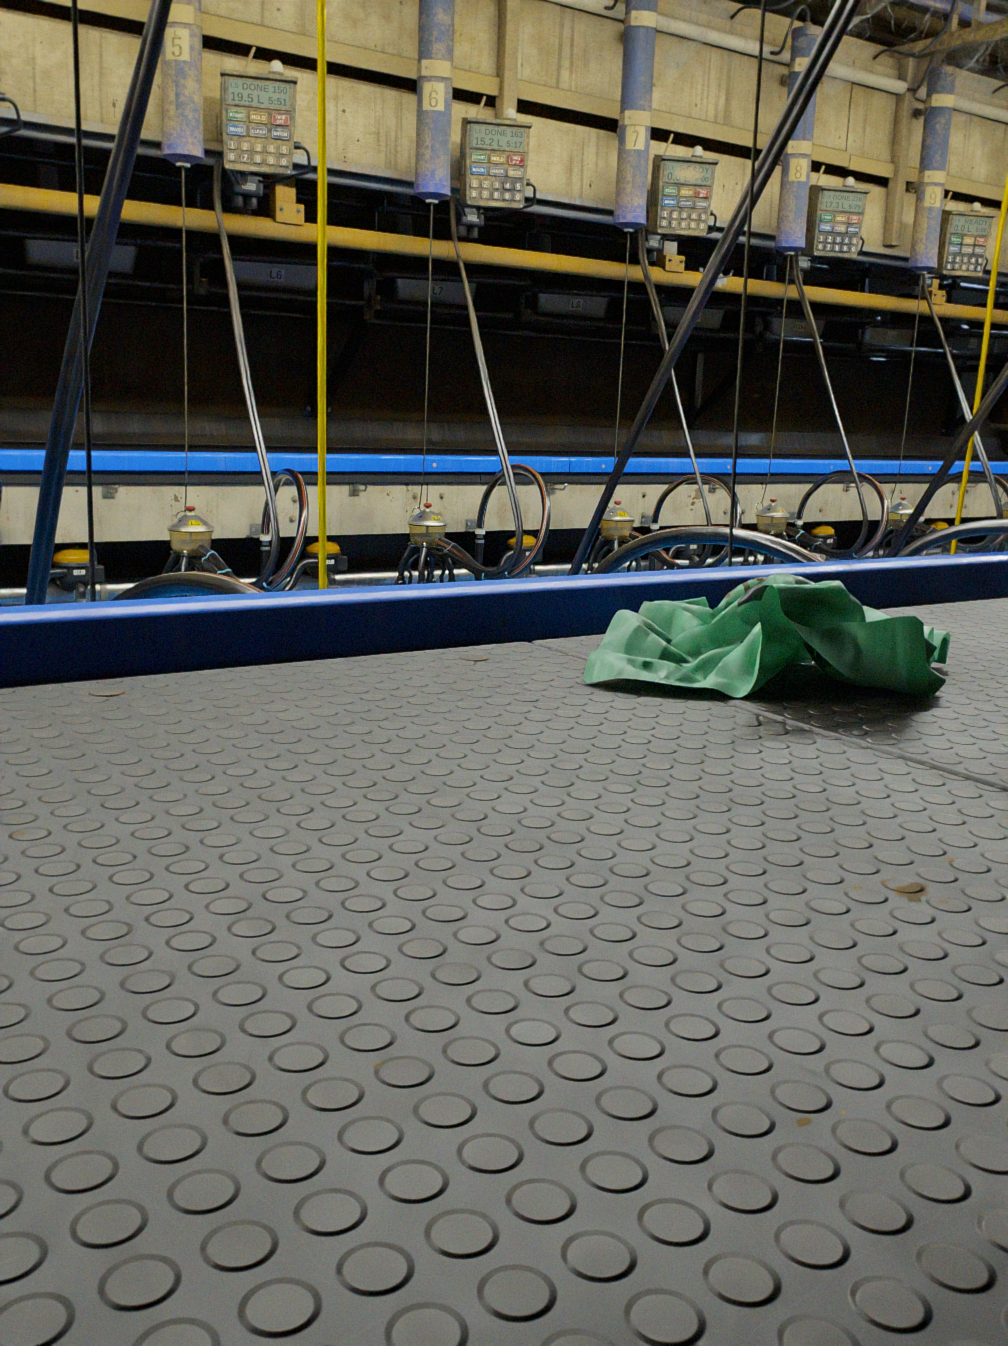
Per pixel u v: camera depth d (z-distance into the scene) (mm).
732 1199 332
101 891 520
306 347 5500
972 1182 344
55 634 904
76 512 3365
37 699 836
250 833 595
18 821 600
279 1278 296
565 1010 433
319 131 2252
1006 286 7781
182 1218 316
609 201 4203
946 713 899
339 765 712
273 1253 304
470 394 6022
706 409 6717
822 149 4678
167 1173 334
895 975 470
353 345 5230
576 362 6343
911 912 531
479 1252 307
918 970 475
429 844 590
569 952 479
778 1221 324
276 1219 317
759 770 735
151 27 1085
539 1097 377
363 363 5670
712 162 4074
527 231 5446
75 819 606
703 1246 313
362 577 4016
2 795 637
